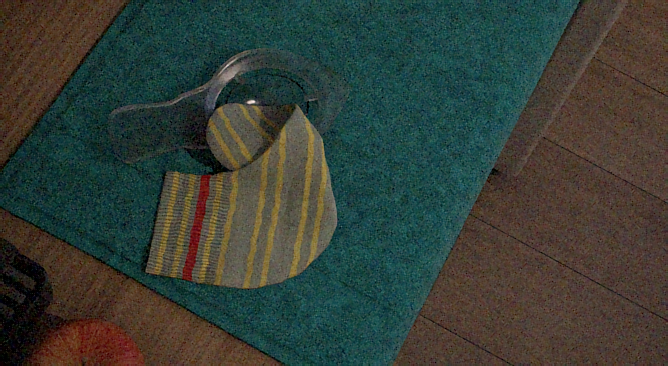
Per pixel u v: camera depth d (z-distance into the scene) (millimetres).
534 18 889
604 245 1811
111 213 772
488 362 1701
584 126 1897
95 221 768
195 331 751
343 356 753
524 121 1634
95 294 751
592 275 1786
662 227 1840
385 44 860
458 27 876
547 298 1758
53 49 821
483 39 874
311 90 834
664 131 1916
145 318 749
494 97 854
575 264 1790
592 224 1823
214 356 746
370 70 848
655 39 1992
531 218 1812
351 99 836
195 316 755
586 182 1853
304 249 778
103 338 674
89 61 817
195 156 798
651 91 1946
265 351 748
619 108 1922
